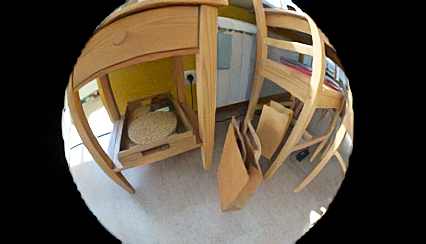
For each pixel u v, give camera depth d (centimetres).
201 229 32.3
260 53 42.8
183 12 17.2
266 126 52.6
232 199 28.4
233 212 37.8
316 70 19.5
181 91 60.7
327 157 25.8
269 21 40.9
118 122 49.7
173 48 21.5
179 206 39.7
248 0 35.9
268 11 34.2
